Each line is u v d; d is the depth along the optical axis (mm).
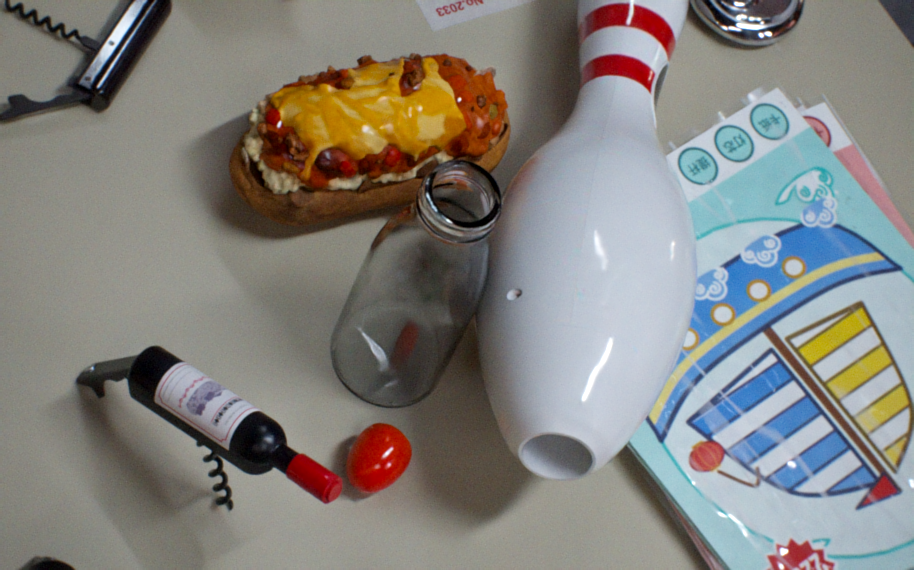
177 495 1171
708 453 1238
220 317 1220
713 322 1275
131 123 1257
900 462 1266
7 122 1238
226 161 1262
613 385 1128
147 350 1135
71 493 1157
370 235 1264
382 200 1237
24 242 1210
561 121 1328
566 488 1228
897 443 1271
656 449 1231
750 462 1242
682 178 1311
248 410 1111
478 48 1336
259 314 1227
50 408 1174
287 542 1175
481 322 1167
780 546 1225
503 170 1304
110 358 1194
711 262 1291
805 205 1324
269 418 1110
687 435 1240
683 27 1316
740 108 1364
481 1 1350
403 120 1207
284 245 1248
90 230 1223
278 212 1218
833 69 1394
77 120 1249
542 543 1210
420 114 1212
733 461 1240
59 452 1165
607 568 1214
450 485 1212
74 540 1147
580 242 1149
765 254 1303
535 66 1340
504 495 1217
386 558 1185
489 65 1332
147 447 1178
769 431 1254
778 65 1385
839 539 1236
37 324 1192
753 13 1373
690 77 1365
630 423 1139
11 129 1237
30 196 1223
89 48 1263
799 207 1322
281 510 1182
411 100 1211
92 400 1182
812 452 1255
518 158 1310
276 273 1240
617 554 1219
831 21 1410
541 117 1326
